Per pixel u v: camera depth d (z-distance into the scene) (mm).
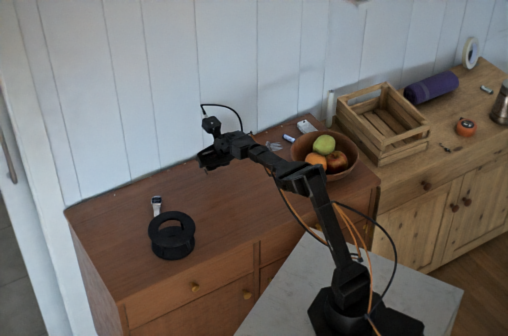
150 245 2079
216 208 2183
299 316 1955
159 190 2239
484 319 2819
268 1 2144
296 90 2437
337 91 2551
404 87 2710
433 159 2423
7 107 1912
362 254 2110
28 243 2268
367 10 2389
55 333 2588
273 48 2267
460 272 2986
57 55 1879
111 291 1962
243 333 1917
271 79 2343
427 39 2645
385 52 2564
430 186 2435
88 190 2211
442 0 2560
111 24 1909
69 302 2451
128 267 2021
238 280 2202
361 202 2306
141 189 2243
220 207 2186
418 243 2714
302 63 2375
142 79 2070
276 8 2177
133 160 2235
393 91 2522
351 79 2553
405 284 2030
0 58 1789
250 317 1953
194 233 2111
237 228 2124
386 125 2539
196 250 2064
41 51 1848
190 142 2319
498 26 2830
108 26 1908
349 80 2550
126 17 1921
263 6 2146
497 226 2993
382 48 2542
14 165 2065
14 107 1892
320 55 2398
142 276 1998
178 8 1991
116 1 1877
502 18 2813
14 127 1938
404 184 2402
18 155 2052
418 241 2705
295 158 2283
